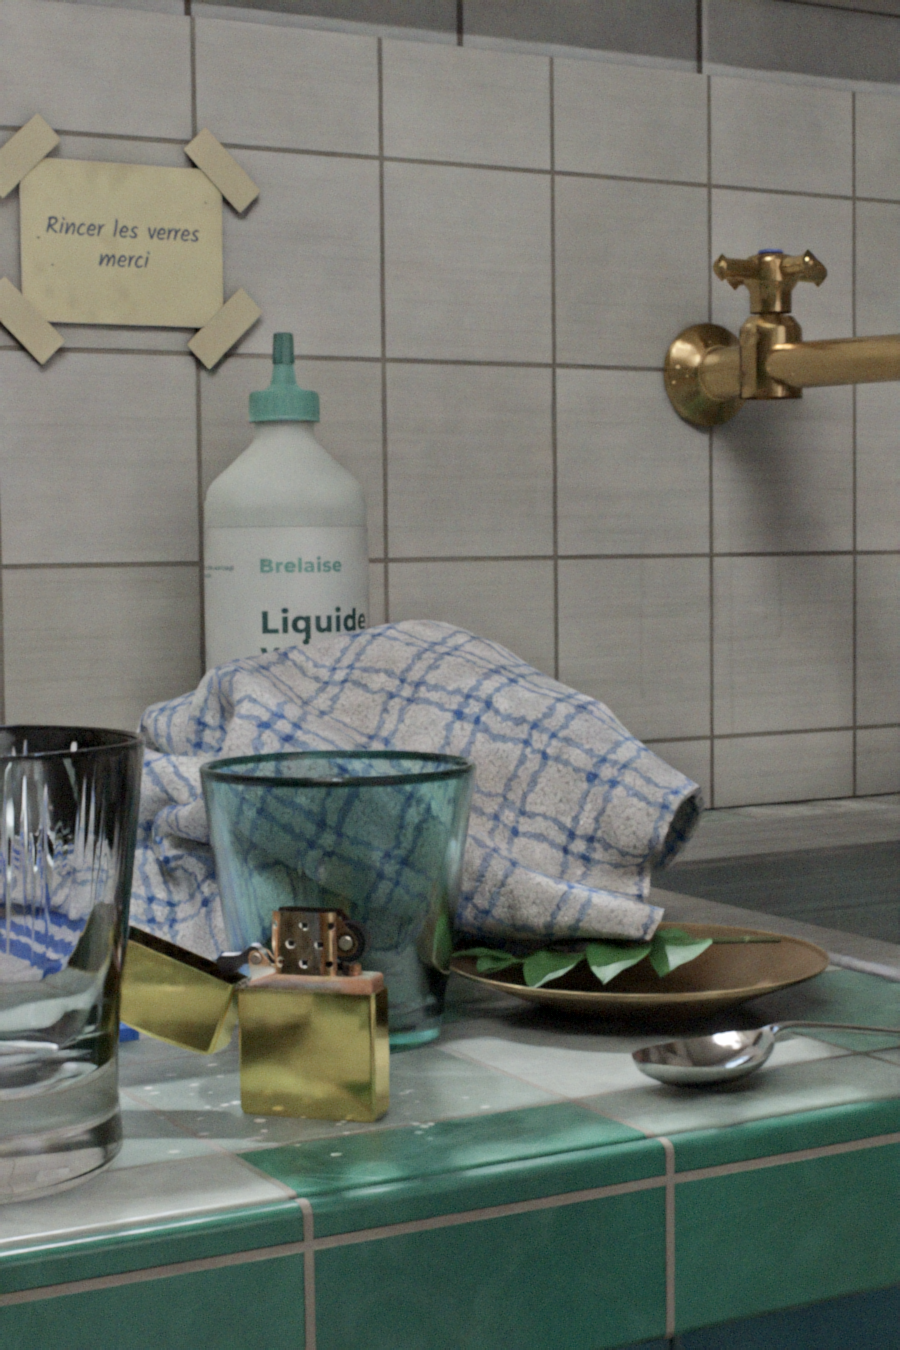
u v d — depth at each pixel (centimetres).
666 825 75.9
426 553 111.8
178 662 105.5
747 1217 56.3
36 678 102.1
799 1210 57.2
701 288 119.2
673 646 119.4
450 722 78.6
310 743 70.9
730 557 121.0
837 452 124.2
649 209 117.3
